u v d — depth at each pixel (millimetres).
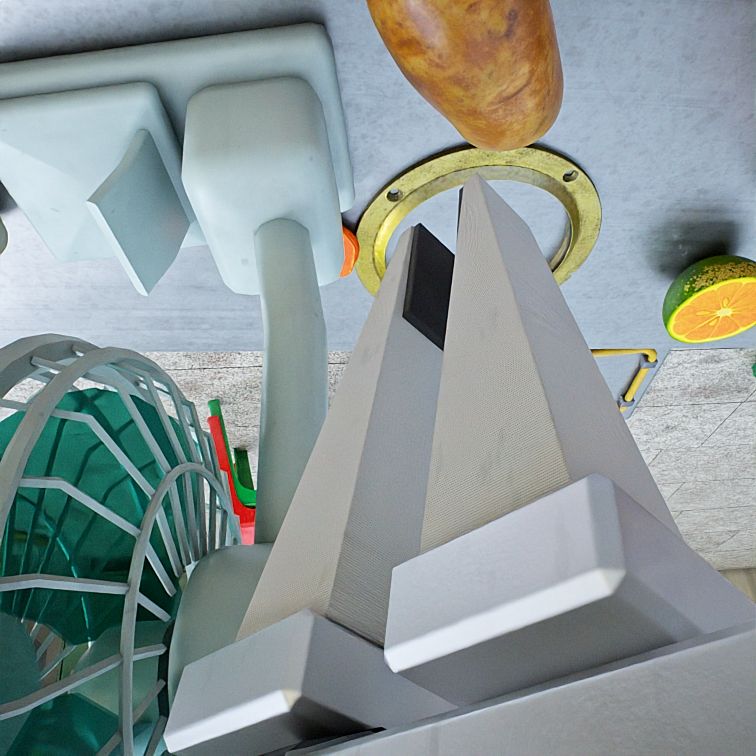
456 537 77
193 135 244
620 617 57
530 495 72
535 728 52
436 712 90
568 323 118
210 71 257
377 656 87
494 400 88
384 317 134
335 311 407
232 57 254
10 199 316
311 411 214
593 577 56
